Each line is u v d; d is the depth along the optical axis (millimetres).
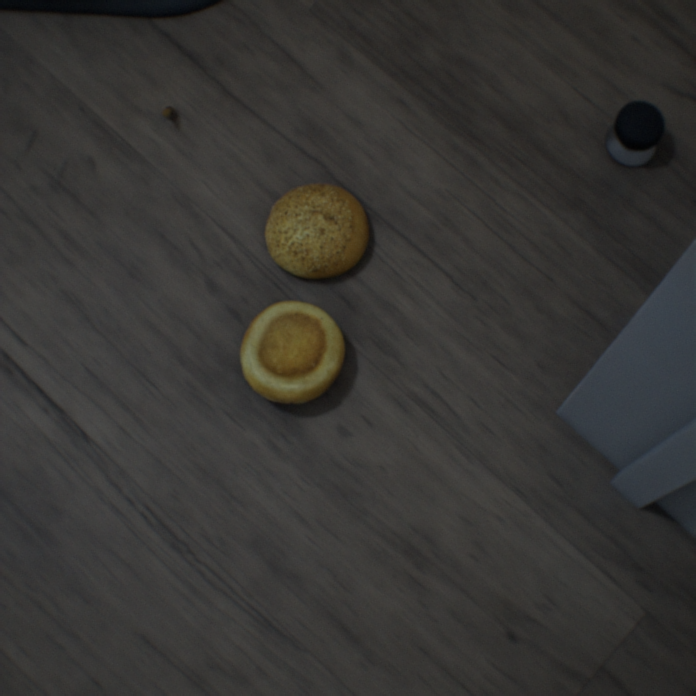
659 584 800
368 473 823
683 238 864
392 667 789
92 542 813
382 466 824
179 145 889
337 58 906
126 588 805
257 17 916
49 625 799
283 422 833
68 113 898
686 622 793
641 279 856
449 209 872
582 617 795
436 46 907
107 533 815
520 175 878
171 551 811
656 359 610
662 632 791
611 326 847
